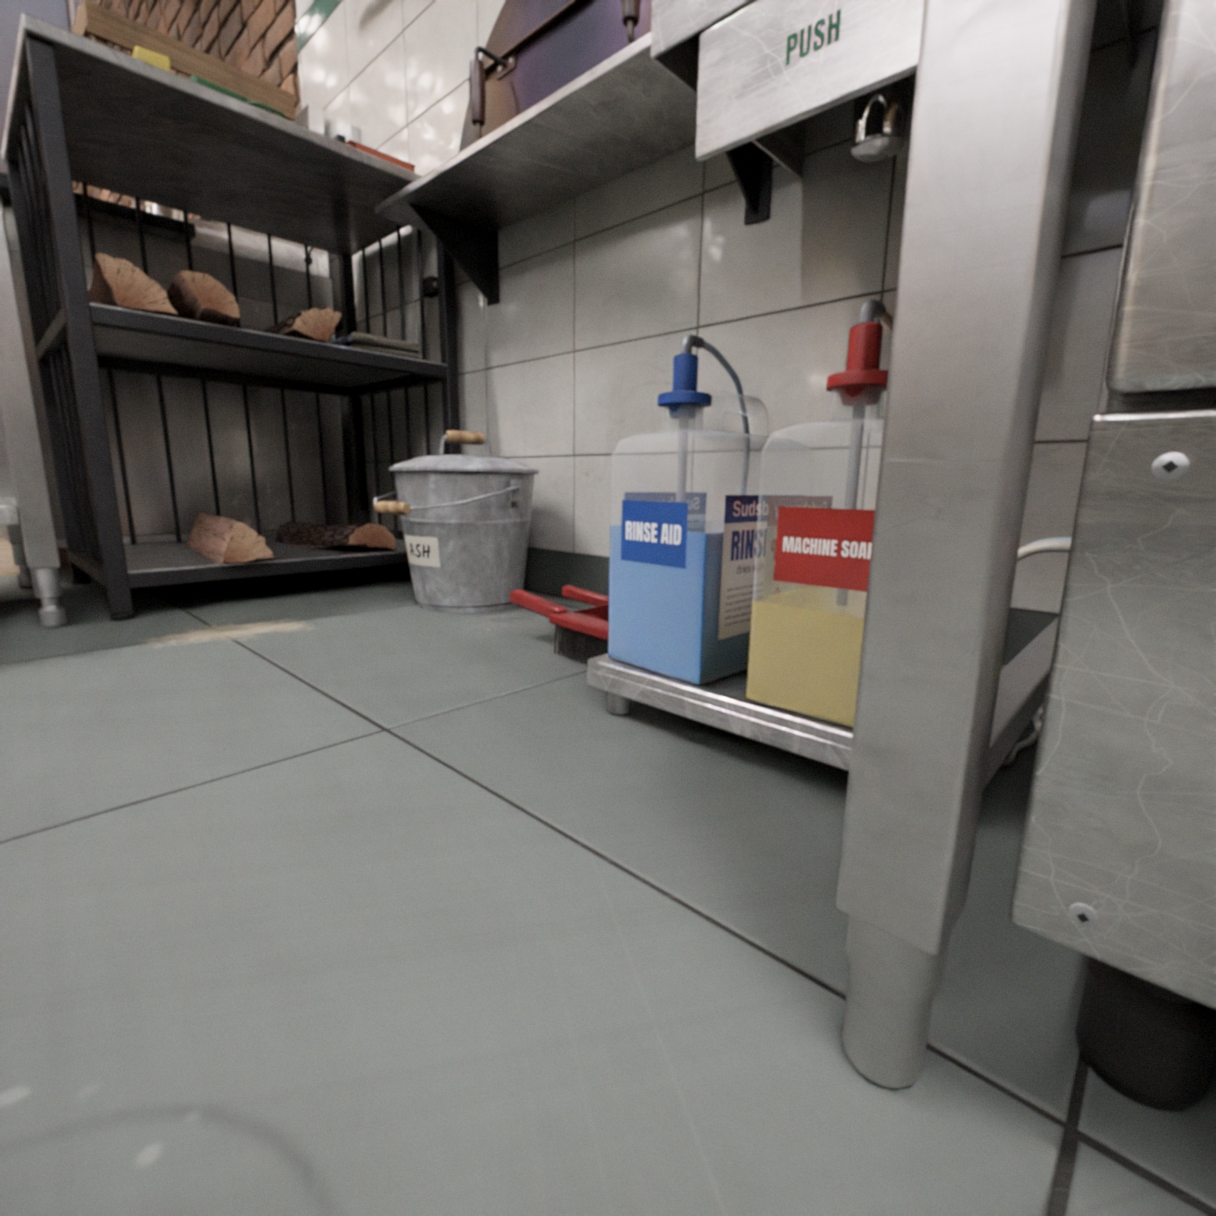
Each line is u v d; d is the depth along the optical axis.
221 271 1.611
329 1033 0.272
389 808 0.462
